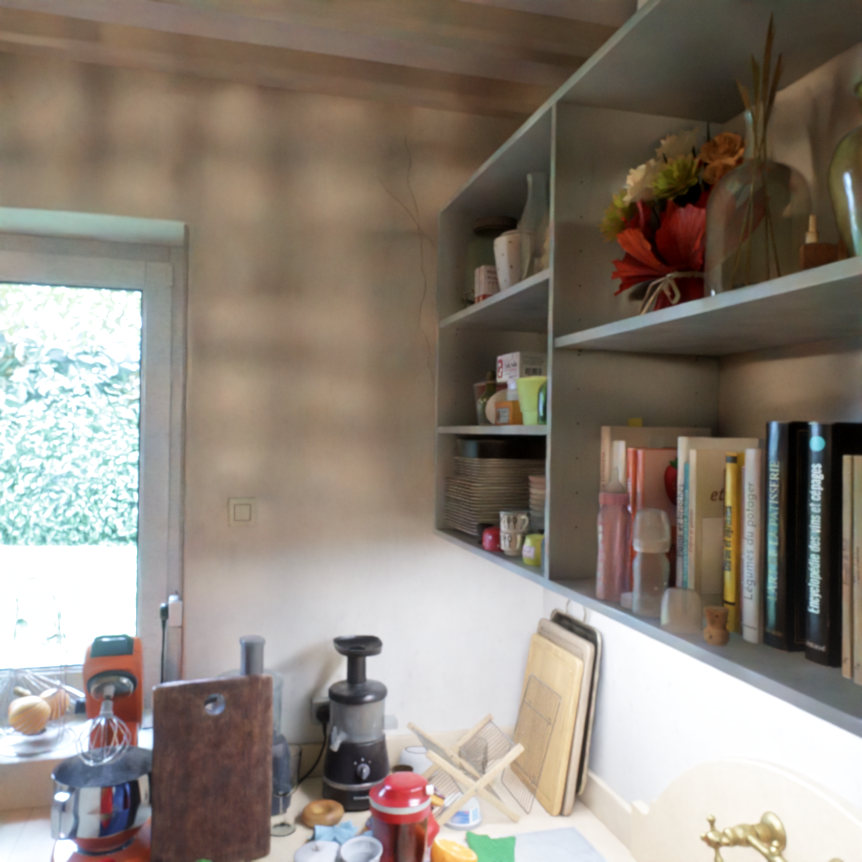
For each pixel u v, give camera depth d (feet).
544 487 6.002
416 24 5.959
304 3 5.731
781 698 2.787
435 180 7.434
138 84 6.734
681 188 4.040
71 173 6.597
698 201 4.011
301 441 7.110
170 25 6.456
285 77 6.847
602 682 6.508
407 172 7.361
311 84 6.947
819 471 3.037
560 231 4.745
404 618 7.369
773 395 4.571
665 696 5.607
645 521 4.261
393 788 5.457
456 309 7.219
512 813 6.293
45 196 6.545
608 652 6.417
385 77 7.035
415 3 5.930
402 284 7.353
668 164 4.061
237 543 6.964
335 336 7.188
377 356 7.292
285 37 6.617
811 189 4.308
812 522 3.068
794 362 4.410
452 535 6.722
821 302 3.021
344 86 6.989
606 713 6.435
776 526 3.245
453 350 7.213
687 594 3.852
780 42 4.000
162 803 5.461
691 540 3.794
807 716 4.277
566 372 4.759
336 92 7.097
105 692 5.976
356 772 6.424
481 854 5.776
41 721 6.647
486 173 6.057
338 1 5.782
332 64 6.906
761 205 4.085
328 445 7.174
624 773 6.144
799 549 3.221
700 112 4.867
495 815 6.436
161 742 5.456
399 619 7.356
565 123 4.751
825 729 4.151
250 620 6.996
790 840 4.252
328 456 7.175
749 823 4.574
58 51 6.431
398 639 7.354
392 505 7.335
